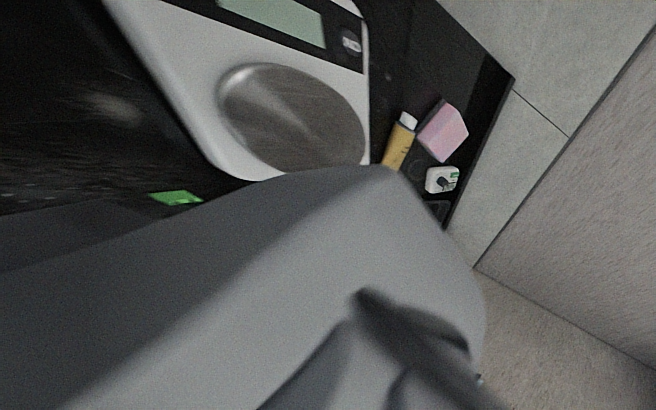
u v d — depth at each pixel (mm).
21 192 165
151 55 147
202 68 163
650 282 682
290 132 222
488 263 788
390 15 228
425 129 357
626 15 314
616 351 1015
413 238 53
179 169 211
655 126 403
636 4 305
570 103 400
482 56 337
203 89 171
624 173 472
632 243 595
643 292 721
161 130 186
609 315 853
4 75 131
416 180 456
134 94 165
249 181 258
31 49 131
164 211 227
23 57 131
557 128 433
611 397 786
